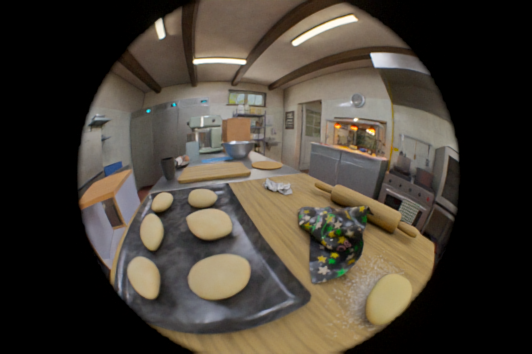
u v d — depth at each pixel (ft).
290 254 0.666
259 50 4.157
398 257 0.384
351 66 4.420
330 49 3.491
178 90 7.331
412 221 1.948
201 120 3.761
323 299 0.343
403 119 3.037
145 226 0.499
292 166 12.726
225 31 2.464
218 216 0.786
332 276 0.442
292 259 0.628
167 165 1.549
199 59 4.344
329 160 6.406
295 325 0.224
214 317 0.228
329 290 0.387
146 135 5.699
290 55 5.035
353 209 0.865
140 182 6.266
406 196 2.443
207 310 0.255
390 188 3.144
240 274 0.408
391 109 3.537
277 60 5.817
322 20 1.413
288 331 0.193
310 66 5.706
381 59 1.489
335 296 0.340
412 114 2.370
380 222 0.730
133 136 5.012
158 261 0.411
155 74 3.783
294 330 0.195
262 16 1.682
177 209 0.973
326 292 0.380
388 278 0.225
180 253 0.542
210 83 8.509
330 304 0.302
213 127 4.135
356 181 5.001
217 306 0.294
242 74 7.240
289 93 11.169
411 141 2.917
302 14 1.202
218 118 4.054
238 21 1.886
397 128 3.565
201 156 3.607
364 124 4.933
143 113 4.955
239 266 0.440
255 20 1.944
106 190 0.599
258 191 1.500
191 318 0.174
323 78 7.073
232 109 10.367
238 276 0.396
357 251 0.514
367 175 4.426
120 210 0.779
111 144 2.632
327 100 7.479
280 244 0.750
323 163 6.832
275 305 0.338
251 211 1.107
